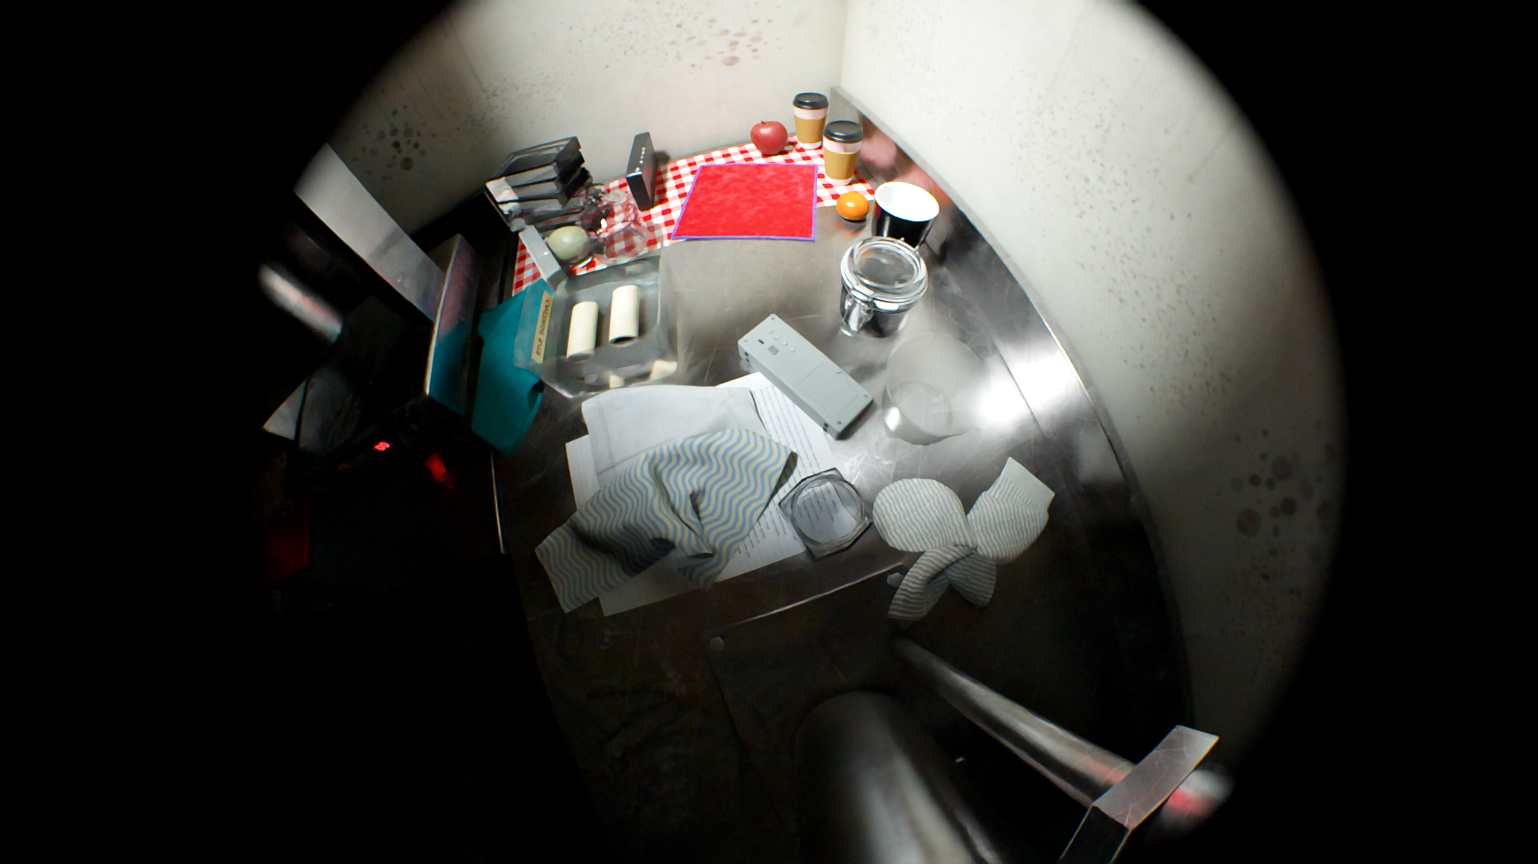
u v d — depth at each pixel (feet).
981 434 1.369
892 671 1.076
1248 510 0.566
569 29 0.945
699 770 0.988
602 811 0.899
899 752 0.597
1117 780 0.198
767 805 0.947
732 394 1.368
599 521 1.198
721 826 0.911
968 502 1.288
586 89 1.305
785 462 1.314
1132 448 0.997
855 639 1.112
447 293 1.268
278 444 0.880
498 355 1.365
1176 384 0.761
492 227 1.727
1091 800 0.208
